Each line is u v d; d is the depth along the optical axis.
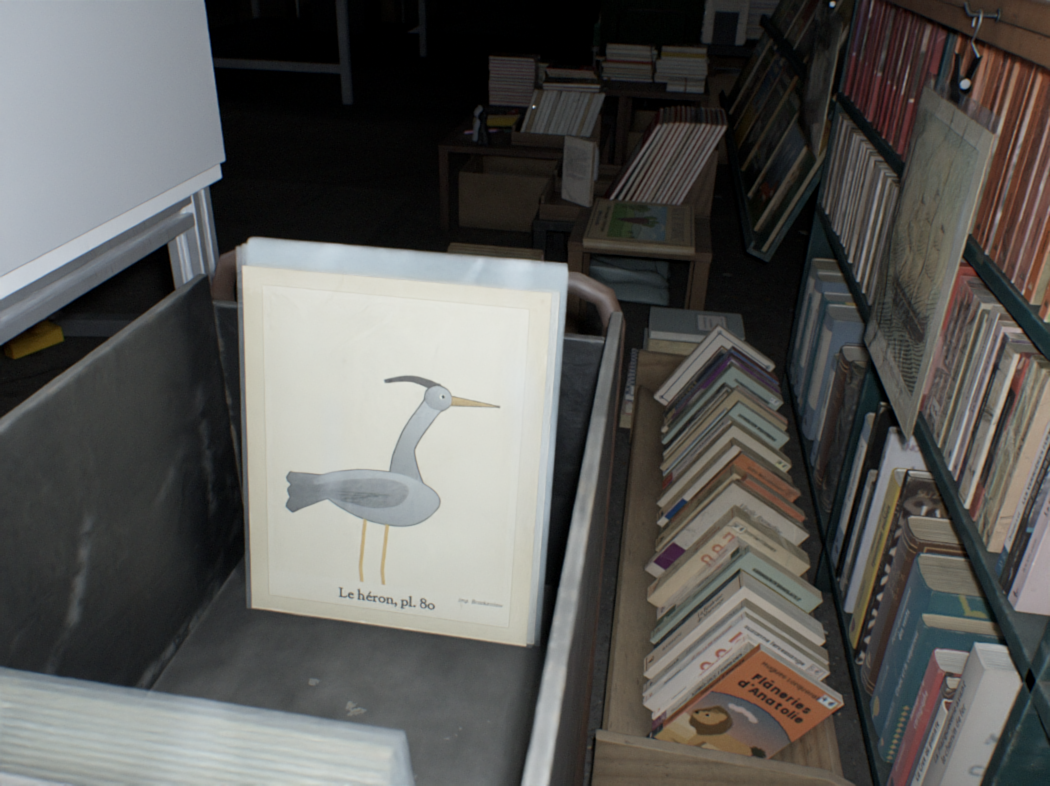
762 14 3.499
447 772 0.596
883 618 1.083
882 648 1.090
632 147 3.368
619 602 1.201
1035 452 0.746
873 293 1.296
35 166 0.616
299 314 0.650
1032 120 0.793
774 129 2.413
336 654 0.687
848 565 1.276
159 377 0.617
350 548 0.698
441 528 0.681
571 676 0.376
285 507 0.697
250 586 0.752
